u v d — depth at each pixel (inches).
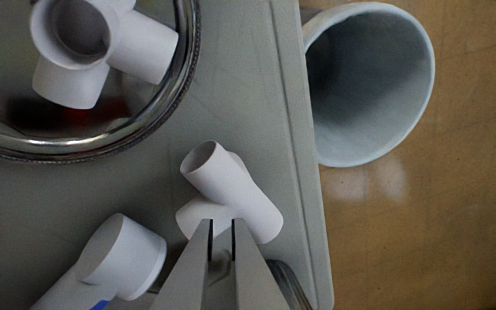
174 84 9.90
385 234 61.08
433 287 72.30
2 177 11.19
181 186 13.04
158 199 13.03
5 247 12.29
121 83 9.68
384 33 30.83
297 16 11.39
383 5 25.06
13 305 13.44
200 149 11.15
